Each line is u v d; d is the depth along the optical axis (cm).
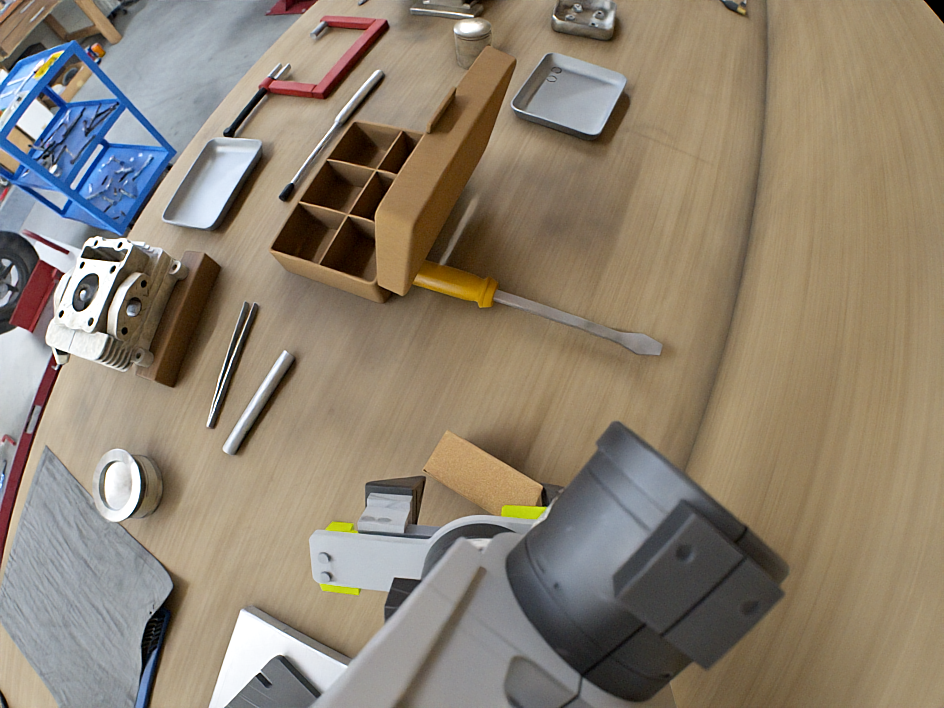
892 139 12.2
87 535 36.9
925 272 10.2
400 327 35.5
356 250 36.9
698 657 6.5
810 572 13.1
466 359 34.4
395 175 33.8
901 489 9.8
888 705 6.8
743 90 35.1
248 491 35.2
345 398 35.3
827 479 14.2
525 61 38.7
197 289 36.8
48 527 37.6
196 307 37.5
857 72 15.0
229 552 34.7
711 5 37.8
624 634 7.8
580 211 35.1
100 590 35.8
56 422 39.7
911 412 10.2
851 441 13.4
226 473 35.7
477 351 34.4
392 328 35.6
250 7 177.3
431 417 34.1
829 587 11.7
